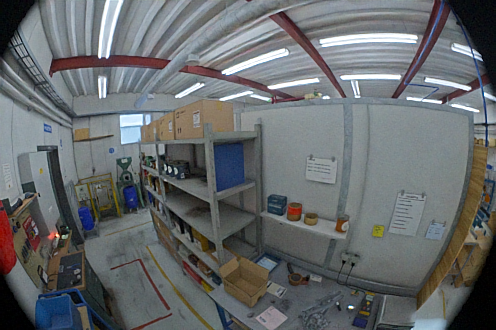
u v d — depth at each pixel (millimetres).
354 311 566
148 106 4550
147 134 1959
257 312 743
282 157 1142
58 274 535
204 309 1361
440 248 345
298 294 850
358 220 807
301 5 1213
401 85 2659
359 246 801
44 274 360
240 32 1952
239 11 1038
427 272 380
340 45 1934
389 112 596
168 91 4688
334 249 935
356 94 4190
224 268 960
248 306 795
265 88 4973
